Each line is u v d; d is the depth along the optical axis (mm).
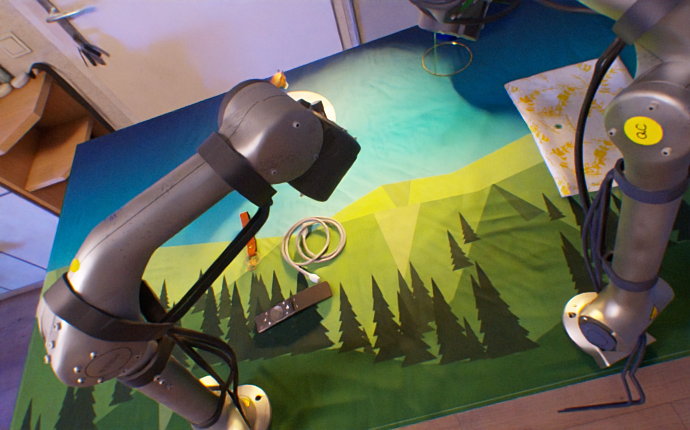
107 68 1445
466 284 692
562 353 603
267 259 819
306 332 719
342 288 746
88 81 1493
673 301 602
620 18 263
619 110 290
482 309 664
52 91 1475
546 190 745
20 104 1333
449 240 742
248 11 1380
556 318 629
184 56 1472
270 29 1455
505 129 839
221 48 1477
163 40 1402
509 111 860
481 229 737
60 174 1440
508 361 615
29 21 1271
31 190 1463
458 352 639
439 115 903
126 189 1037
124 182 1053
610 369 578
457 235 743
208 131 1075
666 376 1232
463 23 436
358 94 1004
